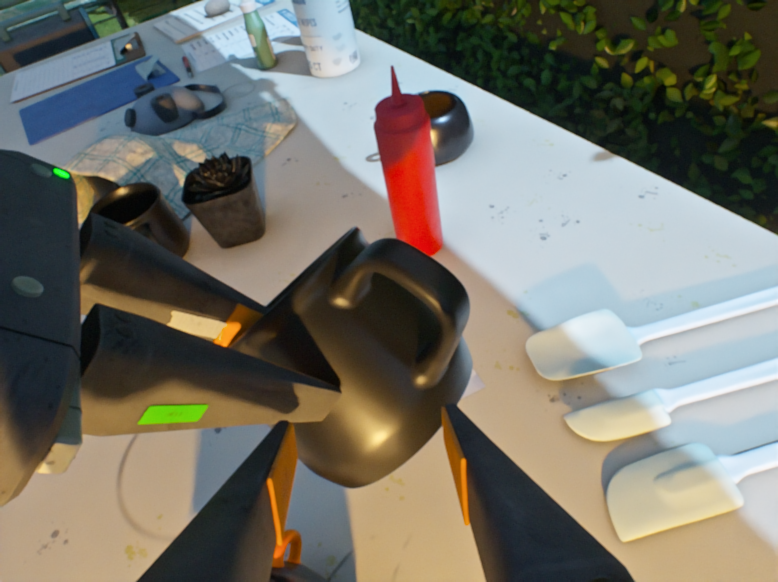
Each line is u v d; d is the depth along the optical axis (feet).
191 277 0.583
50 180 0.496
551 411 1.365
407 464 1.333
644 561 1.090
